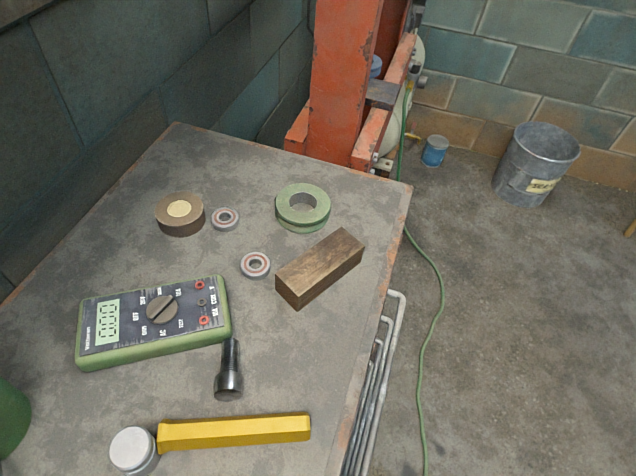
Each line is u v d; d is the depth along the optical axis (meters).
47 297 0.519
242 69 1.069
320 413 0.450
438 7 1.821
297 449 0.426
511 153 1.909
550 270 1.778
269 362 0.483
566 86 1.881
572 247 1.870
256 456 0.419
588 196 2.096
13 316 0.500
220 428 0.410
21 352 0.473
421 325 1.574
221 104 1.012
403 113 1.415
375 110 0.939
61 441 0.417
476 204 2.010
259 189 0.663
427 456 1.273
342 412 0.456
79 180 0.627
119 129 0.680
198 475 0.406
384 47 1.230
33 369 0.461
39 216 0.573
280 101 1.442
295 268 0.522
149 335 0.460
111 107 0.650
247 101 1.161
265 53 1.176
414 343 1.525
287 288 0.509
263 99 1.276
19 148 0.513
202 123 0.949
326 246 0.547
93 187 0.661
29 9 0.477
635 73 1.754
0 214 0.514
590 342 1.569
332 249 0.544
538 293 1.699
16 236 0.546
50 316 0.503
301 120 0.898
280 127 1.520
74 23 0.538
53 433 0.421
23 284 0.533
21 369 0.460
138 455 0.374
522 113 2.041
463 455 1.291
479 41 1.868
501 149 2.217
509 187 1.977
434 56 1.982
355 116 0.792
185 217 0.583
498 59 1.897
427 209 1.968
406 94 1.410
